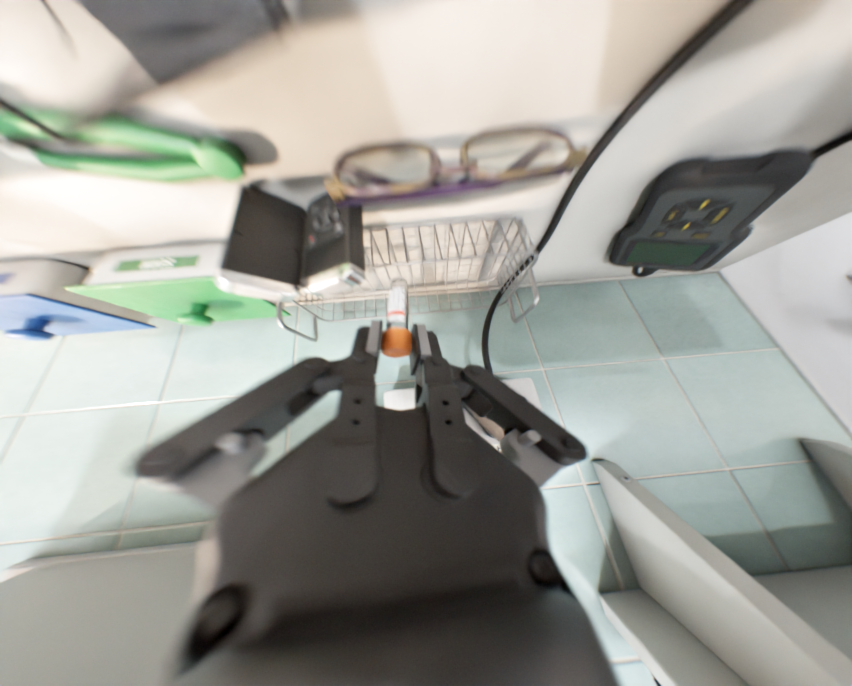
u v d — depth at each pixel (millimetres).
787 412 260
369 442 65
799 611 171
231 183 148
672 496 229
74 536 222
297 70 101
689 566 157
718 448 246
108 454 249
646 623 172
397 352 132
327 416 263
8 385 280
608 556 213
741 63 112
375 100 114
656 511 180
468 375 107
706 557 149
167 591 157
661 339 297
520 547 56
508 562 53
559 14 92
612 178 170
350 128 124
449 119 124
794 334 308
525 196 179
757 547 213
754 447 246
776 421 257
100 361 291
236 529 50
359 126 124
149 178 130
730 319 308
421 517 58
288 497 56
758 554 211
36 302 185
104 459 247
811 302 328
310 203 164
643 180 174
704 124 139
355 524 54
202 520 225
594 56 105
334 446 62
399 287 160
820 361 293
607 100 122
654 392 270
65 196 147
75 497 234
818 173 182
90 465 245
